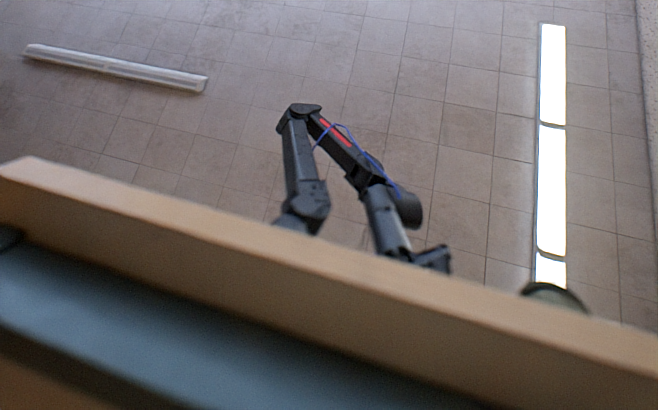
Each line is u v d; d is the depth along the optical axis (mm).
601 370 163
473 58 2116
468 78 2072
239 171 2042
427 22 2253
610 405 158
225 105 2220
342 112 2097
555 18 2144
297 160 402
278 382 158
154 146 2176
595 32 2076
